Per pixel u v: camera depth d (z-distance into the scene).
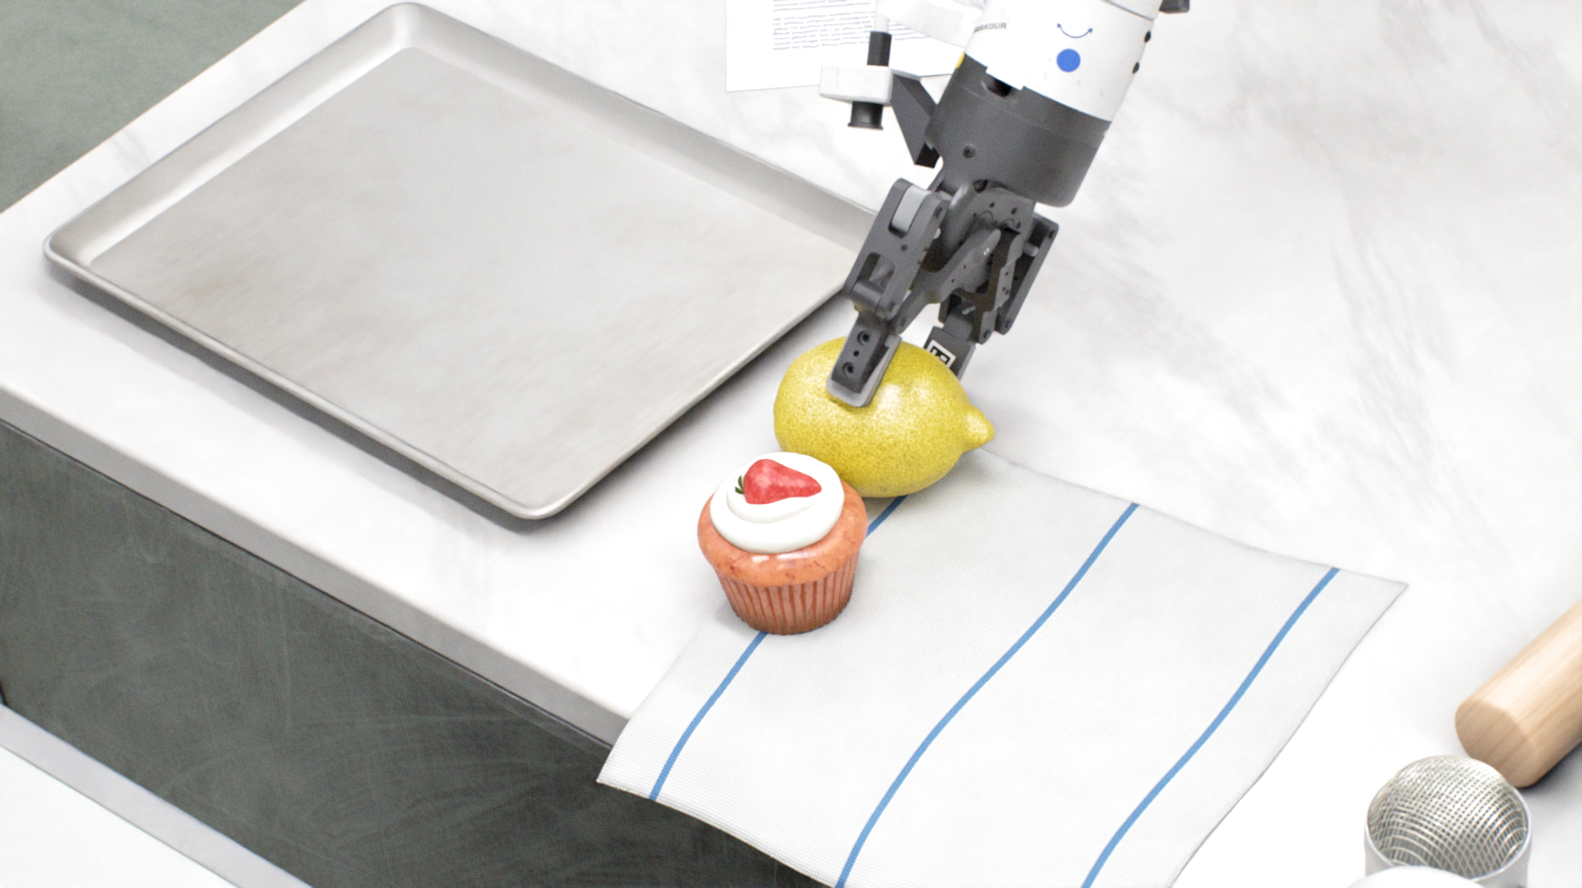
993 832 1.689
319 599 1.889
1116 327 1.935
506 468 1.894
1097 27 1.773
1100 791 1.702
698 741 1.743
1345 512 1.822
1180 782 1.701
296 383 1.954
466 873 1.958
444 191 2.063
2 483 2.045
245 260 2.033
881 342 1.793
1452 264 1.950
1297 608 1.775
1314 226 1.981
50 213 2.080
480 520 1.869
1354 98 2.058
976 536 1.830
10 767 1.729
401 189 2.067
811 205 2.014
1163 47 2.106
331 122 2.118
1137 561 1.808
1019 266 1.876
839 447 1.813
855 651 1.780
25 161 3.563
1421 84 2.062
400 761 1.935
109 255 2.046
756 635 1.792
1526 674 1.672
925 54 2.118
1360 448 1.854
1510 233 1.964
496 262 2.014
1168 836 1.678
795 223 2.017
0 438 2.016
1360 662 1.748
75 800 1.710
